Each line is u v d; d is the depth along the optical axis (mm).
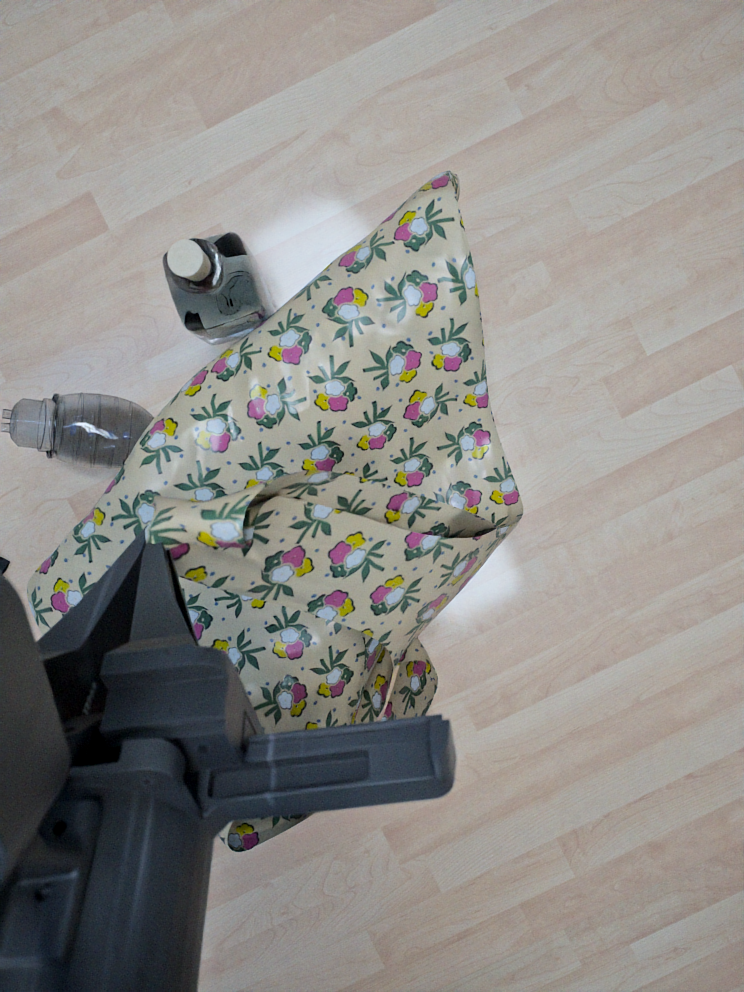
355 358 393
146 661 193
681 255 436
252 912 450
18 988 147
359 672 414
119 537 394
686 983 449
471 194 437
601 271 437
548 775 446
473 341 404
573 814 446
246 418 393
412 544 339
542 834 447
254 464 398
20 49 437
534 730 445
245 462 397
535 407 440
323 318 390
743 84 433
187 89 437
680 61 433
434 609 381
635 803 446
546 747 445
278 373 391
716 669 443
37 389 443
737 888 447
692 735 444
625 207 436
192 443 393
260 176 438
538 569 442
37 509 445
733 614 442
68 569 400
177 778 178
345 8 434
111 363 442
